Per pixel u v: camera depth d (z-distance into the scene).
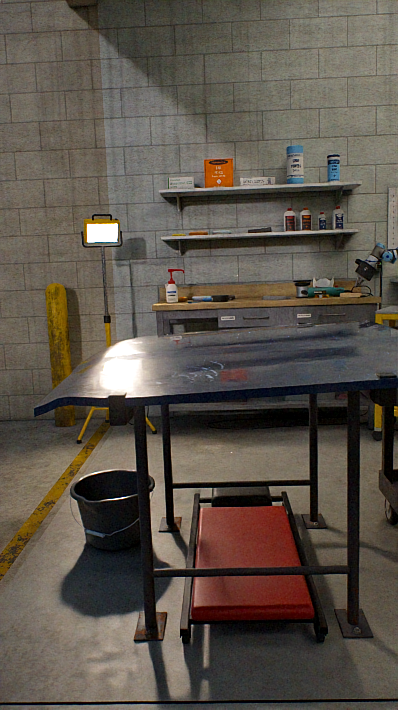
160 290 4.190
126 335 4.278
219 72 3.983
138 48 3.976
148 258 4.188
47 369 4.335
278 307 3.668
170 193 3.935
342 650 1.610
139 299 4.235
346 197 4.081
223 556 1.932
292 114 4.009
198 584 1.763
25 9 3.961
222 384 1.341
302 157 3.900
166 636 1.702
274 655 1.600
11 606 1.888
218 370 1.475
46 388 4.357
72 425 4.190
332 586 1.937
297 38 3.935
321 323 2.398
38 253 4.208
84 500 2.154
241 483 2.416
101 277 4.220
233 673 1.534
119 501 2.149
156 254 4.182
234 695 1.453
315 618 1.632
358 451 1.636
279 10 3.912
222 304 3.663
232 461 3.260
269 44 3.946
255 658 1.590
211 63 3.976
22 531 2.449
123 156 4.087
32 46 3.996
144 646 1.659
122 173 4.105
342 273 4.161
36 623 1.790
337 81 3.968
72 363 4.322
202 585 1.756
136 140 4.068
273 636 1.683
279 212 4.111
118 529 2.202
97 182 4.119
